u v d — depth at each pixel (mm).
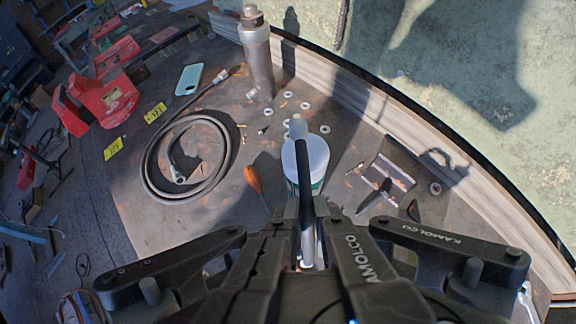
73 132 430
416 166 443
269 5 472
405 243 59
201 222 388
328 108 527
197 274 56
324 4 364
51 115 1858
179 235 373
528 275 279
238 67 622
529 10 117
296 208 101
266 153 465
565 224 191
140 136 498
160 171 445
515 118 222
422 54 297
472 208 385
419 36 277
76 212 1187
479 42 206
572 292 166
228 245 67
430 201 401
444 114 339
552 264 223
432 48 275
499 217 327
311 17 415
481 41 202
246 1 518
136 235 367
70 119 402
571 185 165
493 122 262
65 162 1437
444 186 416
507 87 209
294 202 110
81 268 965
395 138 464
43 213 1140
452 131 499
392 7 274
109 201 1256
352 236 55
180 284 51
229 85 580
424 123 381
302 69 548
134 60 731
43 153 1396
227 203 409
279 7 455
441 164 396
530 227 260
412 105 543
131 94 540
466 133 322
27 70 1970
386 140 478
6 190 1209
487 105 255
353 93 471
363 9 315
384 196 389
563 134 156
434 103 343
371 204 387
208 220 391
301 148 125
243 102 543
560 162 175
